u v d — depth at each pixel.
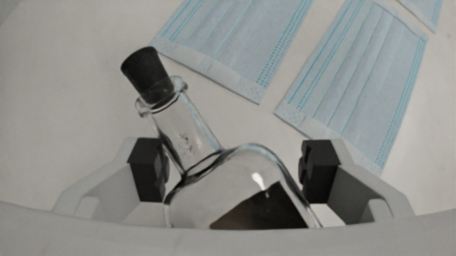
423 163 0.208
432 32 0.249
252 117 0.205
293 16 0.231
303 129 0.203
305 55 0.223
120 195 0.085
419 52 0.238
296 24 0.229
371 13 0.241
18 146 0.182
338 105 0.211
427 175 0.205
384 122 0.213
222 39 0.217
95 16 0.217
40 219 0.053
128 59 0.093
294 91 0.212
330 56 0.224
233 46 0.215
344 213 0.088
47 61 0.203
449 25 0.258
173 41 0.214
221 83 0.207
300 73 0.217
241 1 0.228
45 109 0.192
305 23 0.231
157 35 0.214
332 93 0.213
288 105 0.208
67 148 0.186
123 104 0.199
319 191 0.093
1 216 0.050
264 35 0.223
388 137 0.210
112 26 0.215
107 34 0.213
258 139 0.201
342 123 0.207
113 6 0.221
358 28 0.235
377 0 0.246
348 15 0.239
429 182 0.204
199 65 0.209
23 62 0.200
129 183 0.088
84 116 0.194
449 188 0.204
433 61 0.238
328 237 0.053
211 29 0.219
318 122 0.205
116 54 0.209
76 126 0.191
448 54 0.244
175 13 0.222
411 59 0.234
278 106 0.207
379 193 0.073
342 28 0.233
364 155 0.203
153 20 0.220
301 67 0.219
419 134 0.215
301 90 0.213
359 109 0.211
